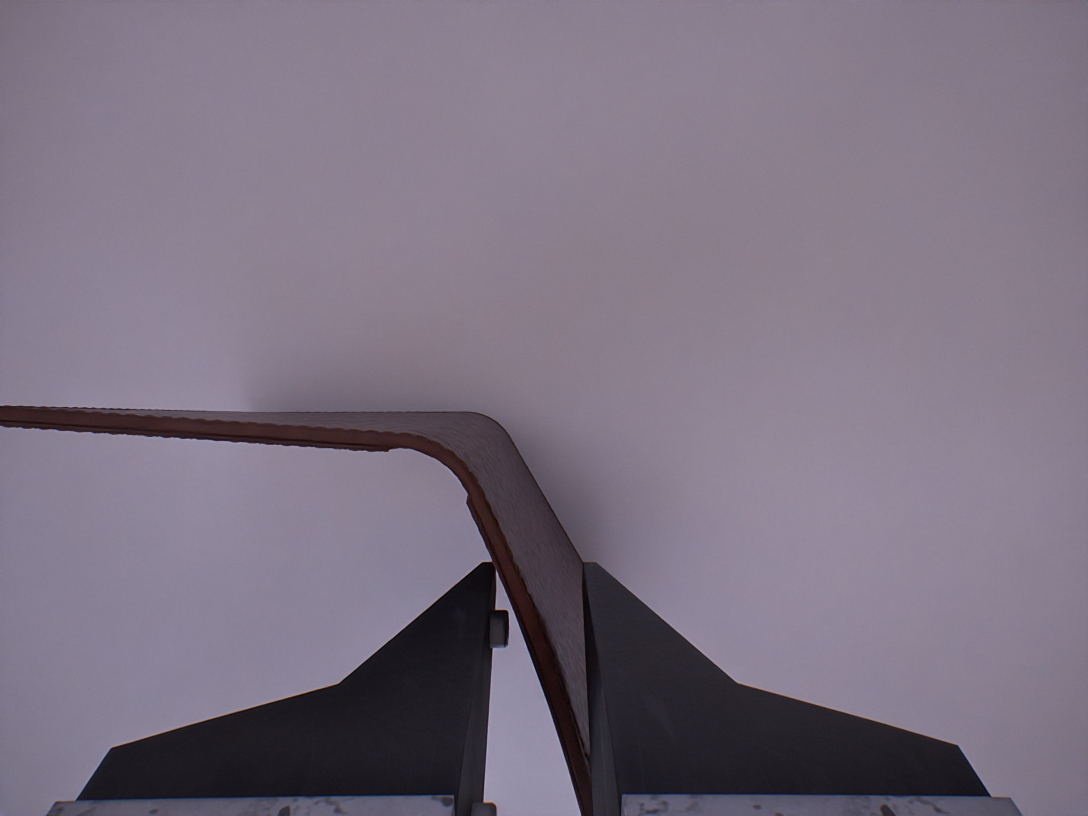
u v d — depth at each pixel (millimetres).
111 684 212
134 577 212
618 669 94
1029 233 213
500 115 212
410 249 212
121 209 211
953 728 214
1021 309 213
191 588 212
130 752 77
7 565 212
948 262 213
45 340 211
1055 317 213
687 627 213
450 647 100
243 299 212
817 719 84
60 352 212
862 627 213
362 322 212
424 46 212
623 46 212
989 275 213
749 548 213
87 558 212
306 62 211
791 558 213
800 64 212
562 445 212
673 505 213
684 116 212
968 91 212
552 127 212
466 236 212
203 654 212
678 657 97
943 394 213
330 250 212
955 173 213
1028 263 213
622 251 212
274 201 212
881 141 212
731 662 213
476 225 212
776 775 75
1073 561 213
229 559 212
